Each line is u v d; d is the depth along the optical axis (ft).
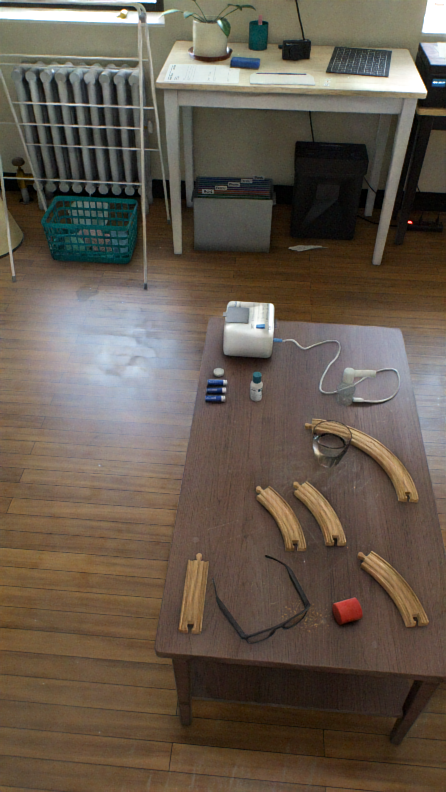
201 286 8.862
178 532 4.249
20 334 8.031
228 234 9.357
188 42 9.006
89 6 9.451
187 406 7.112
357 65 8.278
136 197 10.812
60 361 7.655
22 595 5.411
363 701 4.325
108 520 5.980
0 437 6.739
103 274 9.059
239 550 4.152
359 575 4.027
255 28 8.558
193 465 4.677
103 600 5.385
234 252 9.535
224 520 4.323
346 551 4.155
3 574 5.555
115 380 7.416
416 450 4.807
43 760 4.487
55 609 5.321
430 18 9.351
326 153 9.076
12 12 9.354
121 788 4.365
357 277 9.071
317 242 9.776
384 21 8.738
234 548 4.163
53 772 4.432
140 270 9.146
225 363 5.525
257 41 8.658
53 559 5.669
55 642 5.113
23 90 9.215
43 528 5.908
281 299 8.652
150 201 10.618
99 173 9.958
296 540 4.173
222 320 5.979
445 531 5.930
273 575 4.021
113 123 9.435
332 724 4.681
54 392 7.256
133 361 7.669
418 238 9.898
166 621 3.789
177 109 8.028
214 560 4.096
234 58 8.152
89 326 8.167
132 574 5.568
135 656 5.037
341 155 9.030
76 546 5.770
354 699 4.334
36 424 6.884
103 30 9.107
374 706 4.302
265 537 4.227
